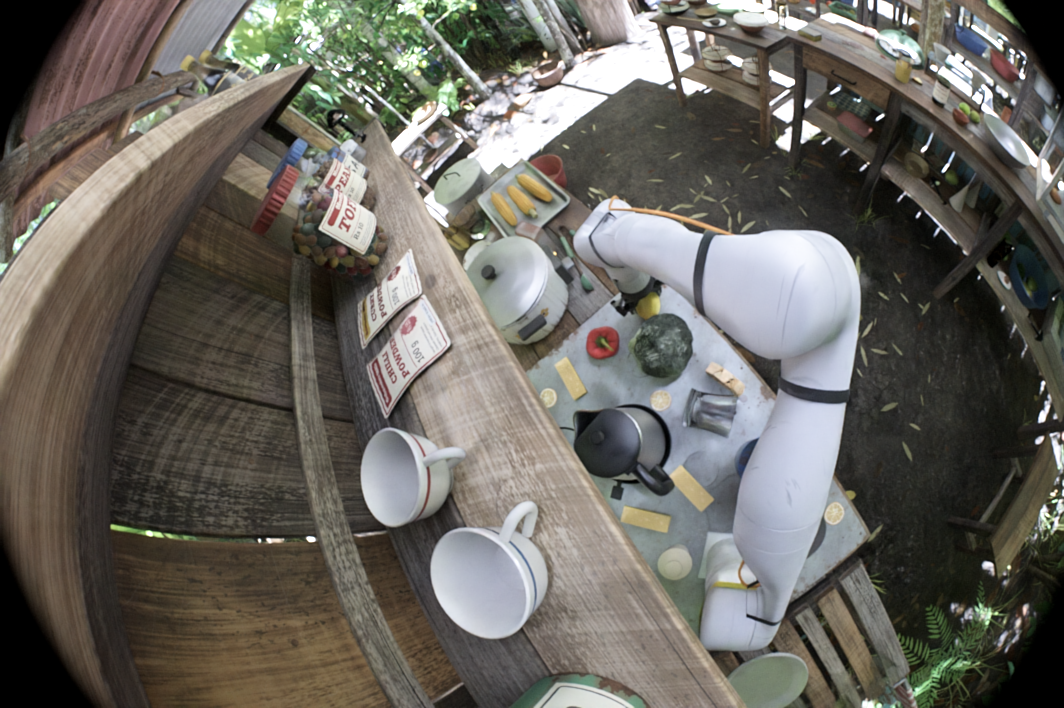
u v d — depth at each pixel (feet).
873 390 3.212
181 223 0.648
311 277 1.570
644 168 6.104
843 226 3.908
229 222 1.145
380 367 1.161
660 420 2.244
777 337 0.579
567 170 7.066
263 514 0.648
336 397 1.232
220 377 0.772
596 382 2.619
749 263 0.608
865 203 3.392
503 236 3.583
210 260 0.940
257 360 0.963
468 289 1.097
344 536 0.802
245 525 0.575
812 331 0.521
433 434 0.993
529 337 2.582
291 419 0.961
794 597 1.420
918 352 2.864
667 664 0.498
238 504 0.596
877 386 3.187
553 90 8.489
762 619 0.785
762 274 0.578
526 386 0.892
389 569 0.875
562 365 2.755
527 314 2.486
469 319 1.052
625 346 2.589
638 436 1.671
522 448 0.839
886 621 0.861
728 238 0.678
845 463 3.192
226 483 0.600
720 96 5.681
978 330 2.119
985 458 1.612
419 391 1.072
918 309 2.957
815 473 0.643
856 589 1.133
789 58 4.956
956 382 2.322
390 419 1.106
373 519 0.981
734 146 5.253
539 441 0.823
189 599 0.295
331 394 1.217
